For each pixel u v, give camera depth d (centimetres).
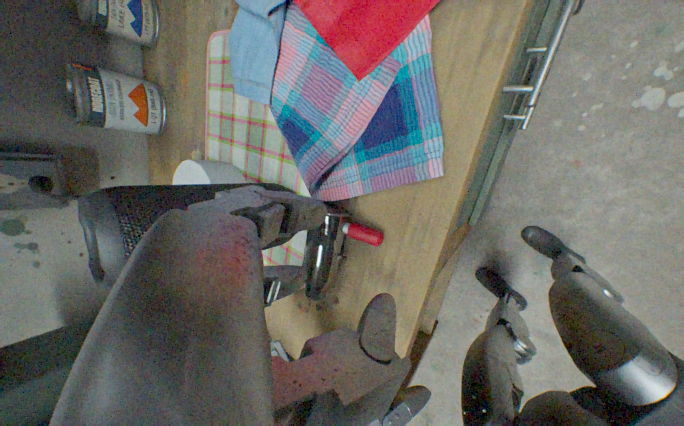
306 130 24.7
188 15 38.2
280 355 18.0
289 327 34.0
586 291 39.4
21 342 40.3
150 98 45.8
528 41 38.7
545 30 46.3
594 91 72.5
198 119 41.1
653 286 71.1
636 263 72.4
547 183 81.9
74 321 57.7
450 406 114.3
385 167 21.4
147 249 5.9
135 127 46.7
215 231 7.4
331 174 24.8
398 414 20.1
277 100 25.9
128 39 45.1
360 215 24.2
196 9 36.6
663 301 70.4
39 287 51.1
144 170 59.3
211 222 7.8
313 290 25.4
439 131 18.3
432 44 18.1
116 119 43.5
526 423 33.2
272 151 30.1
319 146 23.4
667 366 27.0
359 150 22.6
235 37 29.0
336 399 6.9
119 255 14.8
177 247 6.2
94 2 37.9
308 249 23.7
